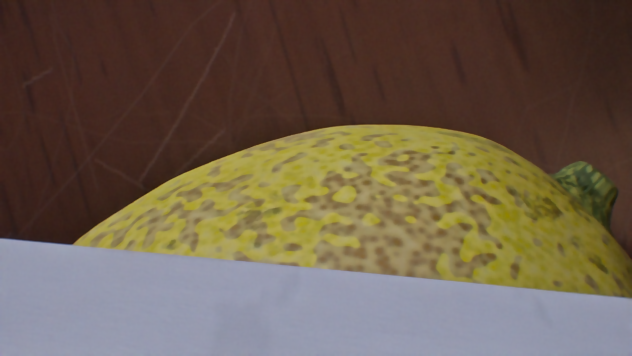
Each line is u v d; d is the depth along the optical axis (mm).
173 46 193
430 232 134
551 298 79
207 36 193
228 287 75
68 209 194
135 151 193
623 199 192
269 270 79
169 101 193
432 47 193
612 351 70
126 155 193
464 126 193
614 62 192
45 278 74
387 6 193
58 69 194
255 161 148
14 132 194
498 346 69
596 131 192
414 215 135
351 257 132
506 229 137
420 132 152
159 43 193
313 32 193
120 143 193
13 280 73
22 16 194
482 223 136
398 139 147
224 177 147
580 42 192
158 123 193
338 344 67
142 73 194
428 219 135
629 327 75
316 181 140
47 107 194
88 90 194
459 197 138
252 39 193
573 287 136
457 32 193
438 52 193
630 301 80
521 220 139
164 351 64
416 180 139
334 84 193
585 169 160
